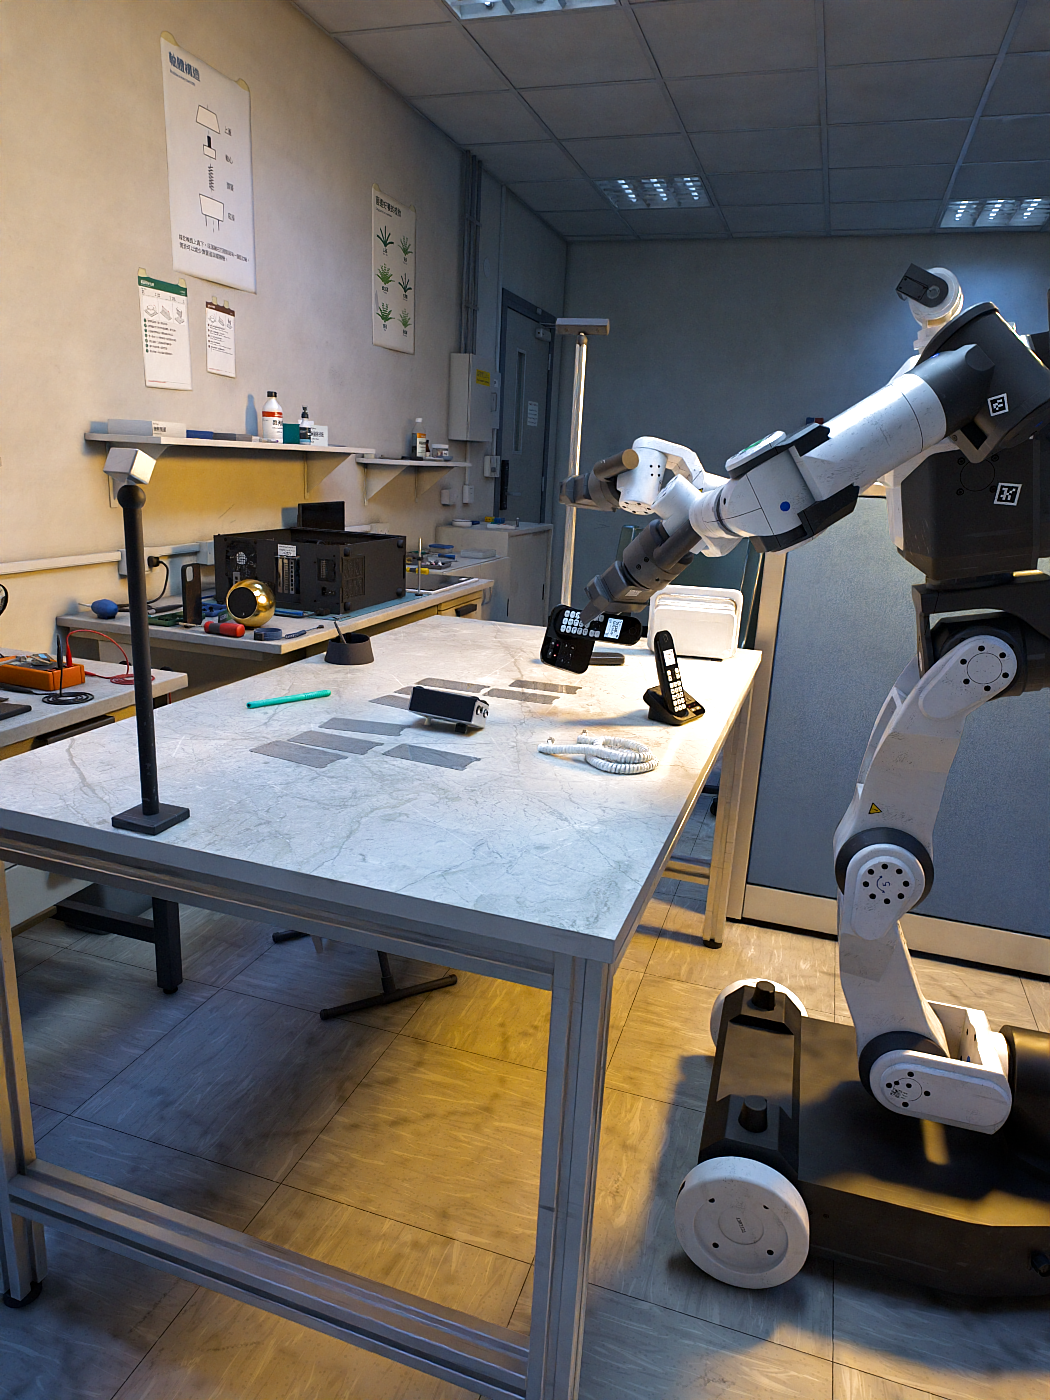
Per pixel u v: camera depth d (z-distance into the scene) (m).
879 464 1.040
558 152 4.403
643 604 1.480
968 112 3.674
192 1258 1.149
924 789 1.369
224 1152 1.609
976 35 3.036
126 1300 1.323
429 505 4.611
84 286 2.393
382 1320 1.070
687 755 1.384
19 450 2.268
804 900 2.441
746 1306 1.365
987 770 2.219
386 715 1.512
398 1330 1.060
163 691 1.849
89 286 2.409
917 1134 1.498
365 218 3.677
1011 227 5.287
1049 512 1.195
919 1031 1.460
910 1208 1.346
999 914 2.289
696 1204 1.377
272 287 3.156
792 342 5.892
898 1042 1.455
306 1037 1.934
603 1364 1.266
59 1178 1.250
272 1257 1.146
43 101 2.206
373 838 1.029
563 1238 0.963
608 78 3.529
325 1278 1.123
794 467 1.066
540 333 5.796
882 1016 1.472
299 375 3.378
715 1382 1.249
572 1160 0.922
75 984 2.079
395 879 0.933
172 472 2.800
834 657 2.270
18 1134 1.255
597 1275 1.404
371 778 1.218
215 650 2.331
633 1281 1.397
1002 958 2.313
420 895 0.902
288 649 2.269
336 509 3.559
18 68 2.132
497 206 4.952
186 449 2.846
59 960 2.170
